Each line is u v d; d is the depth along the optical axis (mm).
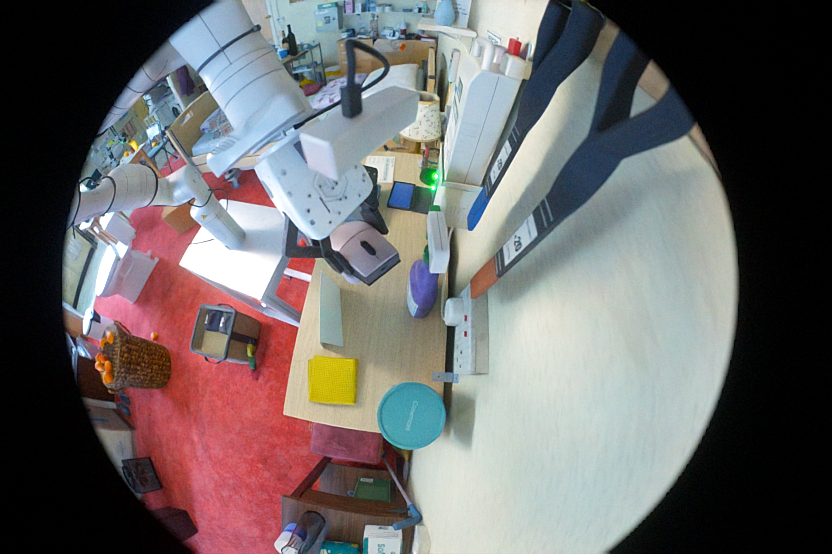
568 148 153
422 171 709
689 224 52
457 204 428
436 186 450
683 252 57
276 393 1165
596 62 84
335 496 589
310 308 520
